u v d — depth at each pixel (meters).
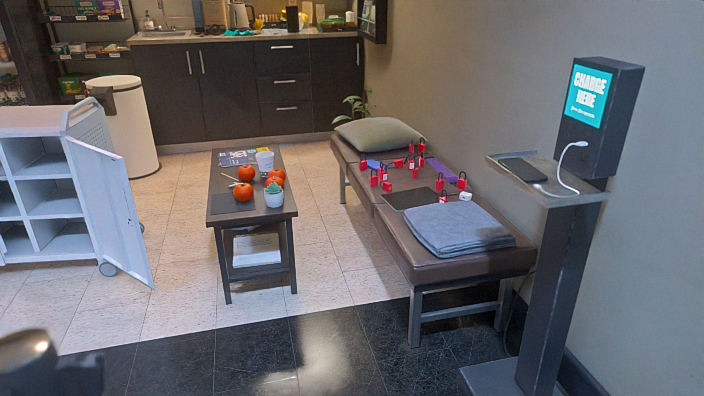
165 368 1.784
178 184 3.326
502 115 1.891
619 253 1.365
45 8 3.584
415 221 1.776
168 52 3.489
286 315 2.043
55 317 2.060
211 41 3.505
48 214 2.221
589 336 1.534
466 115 2.196
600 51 1.350
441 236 1.668
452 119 2.348
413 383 1.701
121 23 3.863
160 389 1.695
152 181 3.380
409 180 2.235
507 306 1.873
